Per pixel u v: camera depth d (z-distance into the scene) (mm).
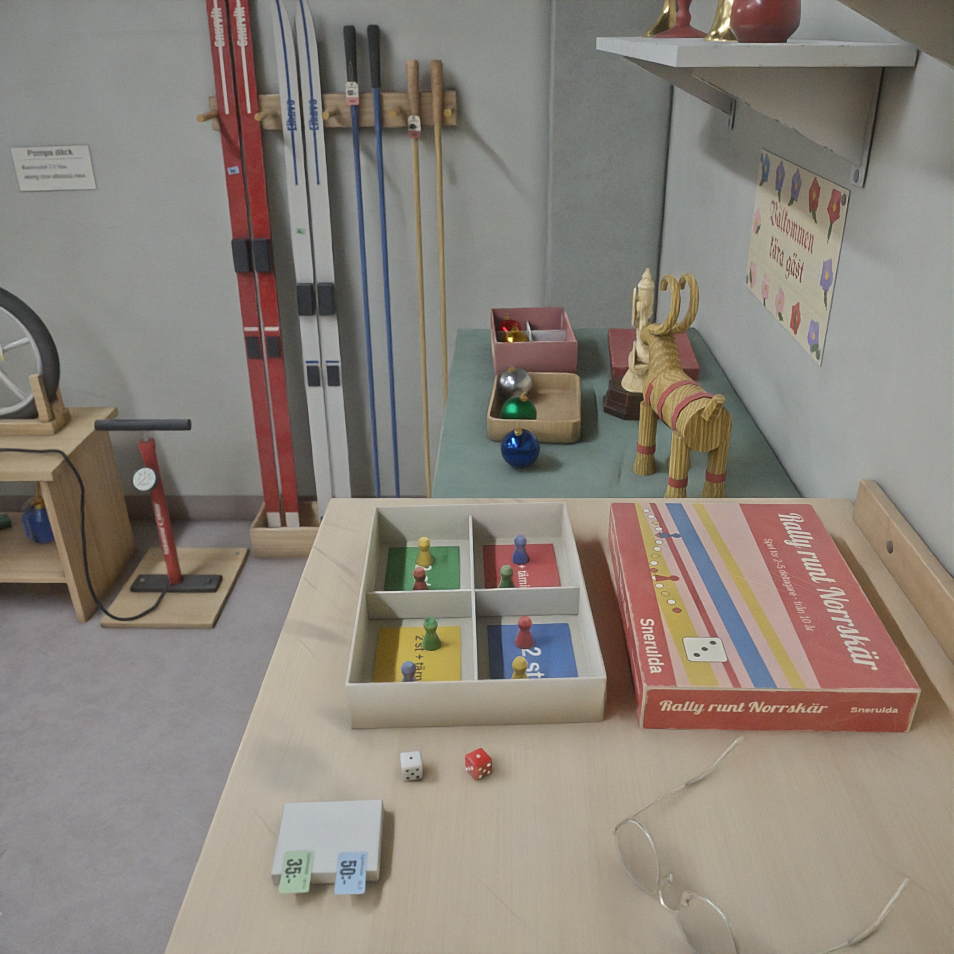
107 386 2556
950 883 557
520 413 1337
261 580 2452
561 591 806
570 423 1325
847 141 970
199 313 2443
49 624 2283
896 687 661
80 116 2208
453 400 1510
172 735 1915
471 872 574
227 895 561
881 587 854
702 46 848
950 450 792
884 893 552
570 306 2349
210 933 537
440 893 560
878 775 640
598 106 2115
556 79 2090
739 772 647
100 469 2372
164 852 1638
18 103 2197
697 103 1835
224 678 2083
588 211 2232
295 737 688
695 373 1567
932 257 824
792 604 759
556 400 1489
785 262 1258
